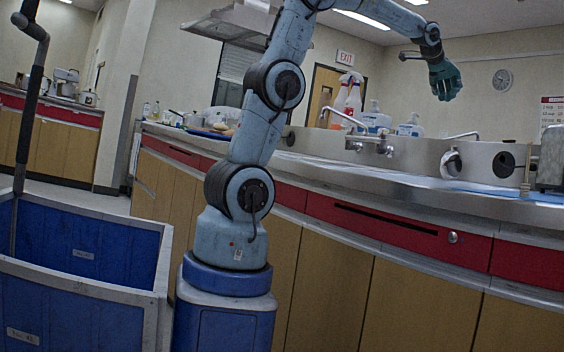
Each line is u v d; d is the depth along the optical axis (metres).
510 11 4.905
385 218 1.079
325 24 6.692
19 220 0.963
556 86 4.858
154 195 2.404
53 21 7.705
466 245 0.793
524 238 0.704
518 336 0.647
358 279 0.987
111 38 5.370
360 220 1.037
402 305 0.866
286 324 1.151
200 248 0.850
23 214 0.970
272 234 1.317
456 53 6.204
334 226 1.129
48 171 4.065
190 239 1.812
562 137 0.980
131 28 4.748
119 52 4.646
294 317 1.132
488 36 5.828
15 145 3.865
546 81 4.981
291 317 1.142
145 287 1.055
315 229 1.160
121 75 4.644
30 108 1.004
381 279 0.933
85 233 1.025
